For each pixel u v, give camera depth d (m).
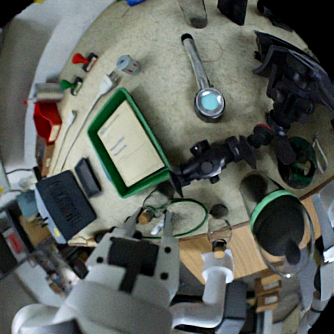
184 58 0.124
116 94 0.179
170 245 0.102
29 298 1.473
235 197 0.178
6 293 0.721
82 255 3.218
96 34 0.144
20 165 0.514
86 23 0.117
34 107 0.282
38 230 0.887
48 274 2.412
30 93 0.232
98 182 0.340
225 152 0.128
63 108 0.303
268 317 0.471
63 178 0.363
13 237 0.664
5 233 1.054
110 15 0.100
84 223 0.366
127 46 0.145
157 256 0.086
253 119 0.119
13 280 1.354
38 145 0.467
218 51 0.092
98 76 0.204
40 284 2.055
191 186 0.213
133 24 0.110
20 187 0.691
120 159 0.254
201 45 0.099
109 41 0.149
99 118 0.224
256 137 0.111
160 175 0.222
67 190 0.361
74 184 0.389
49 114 0.290
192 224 0.242
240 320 0.657
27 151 0.483
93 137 0.255
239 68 0.092
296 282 0.572
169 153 0.210
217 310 0.211
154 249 0.083
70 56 0.204
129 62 0.135
